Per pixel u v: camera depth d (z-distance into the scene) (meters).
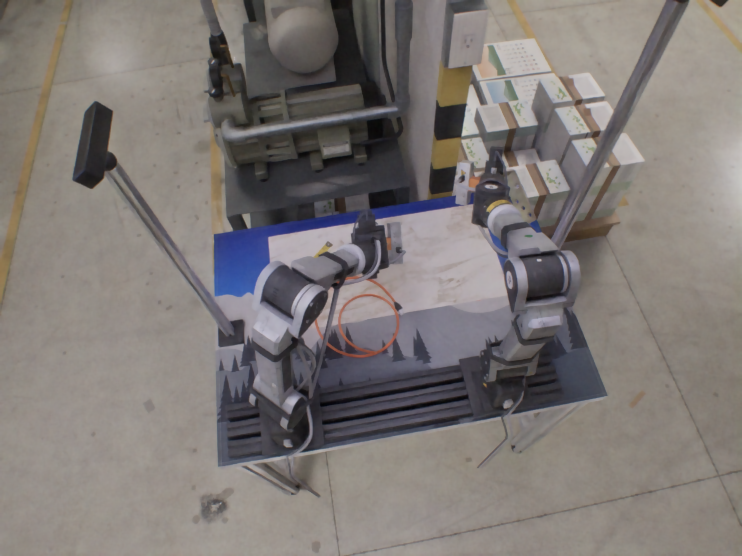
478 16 0.939
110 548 1.599
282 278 0.717
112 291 2.080
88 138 0.603
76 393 1.866
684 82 2.561
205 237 2.195
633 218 2.151
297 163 1.719
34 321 2.025
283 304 0.715
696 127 2.401
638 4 2.907
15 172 2.444
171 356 1.925
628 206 2.184
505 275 0.725
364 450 1.724
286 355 0.772
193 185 2.346
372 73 2.369
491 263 1.232
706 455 1.663
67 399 1.855
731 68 2.605
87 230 2.243
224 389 1.104
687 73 2.595
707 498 1.597
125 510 1.656
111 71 2.795
